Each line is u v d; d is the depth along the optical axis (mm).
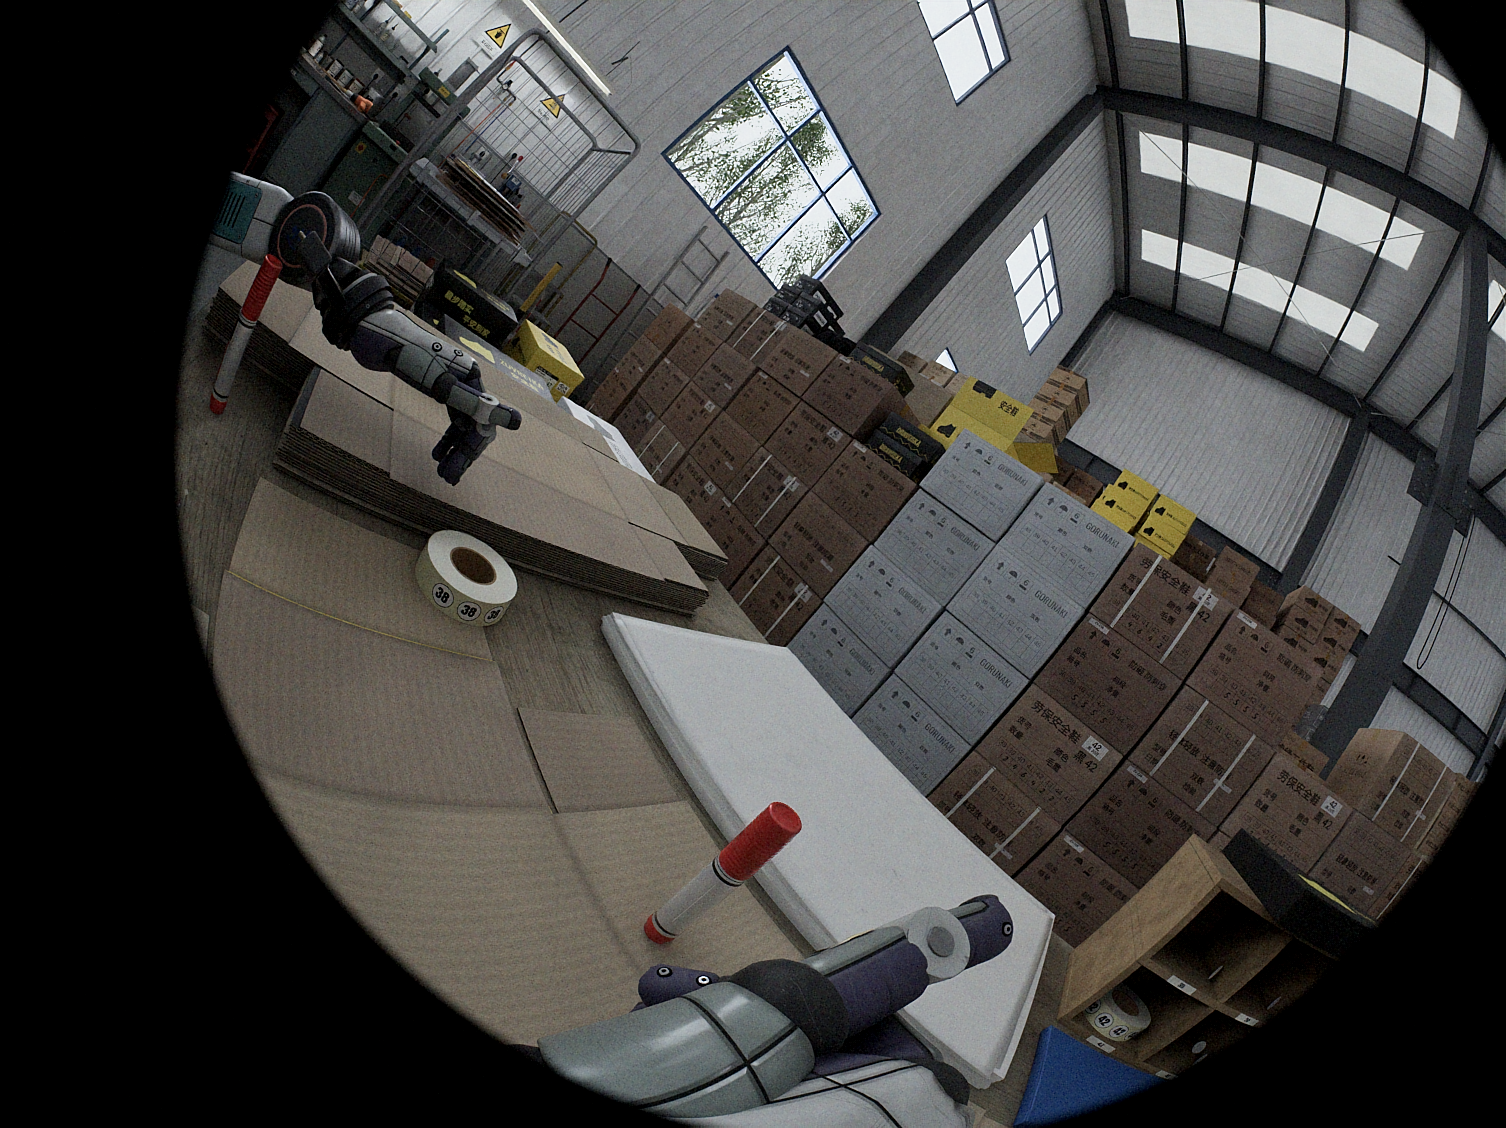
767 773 379
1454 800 2040
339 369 296
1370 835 821
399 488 289
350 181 1893
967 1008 219
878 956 65
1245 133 5766
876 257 6253
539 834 194
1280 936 212
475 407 300
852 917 268
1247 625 1362
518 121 2901
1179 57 5886
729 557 2312
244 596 126
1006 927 82
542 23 2547
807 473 2344
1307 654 4072
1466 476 2884
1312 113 4941
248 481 171
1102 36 6482
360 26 1409
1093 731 1438
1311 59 4222
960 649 1732
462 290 1285
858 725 1762
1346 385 8654
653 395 3084
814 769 436
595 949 151
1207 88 6027
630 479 756
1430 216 4363
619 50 3092
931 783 1569
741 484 2462
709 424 2754
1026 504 1875
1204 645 1396
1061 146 7060
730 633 649
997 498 1903
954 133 5975
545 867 178
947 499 1987
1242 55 5068
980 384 2725
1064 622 1618
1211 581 4618
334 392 272
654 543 608
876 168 5484
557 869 182
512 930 129
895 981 60
